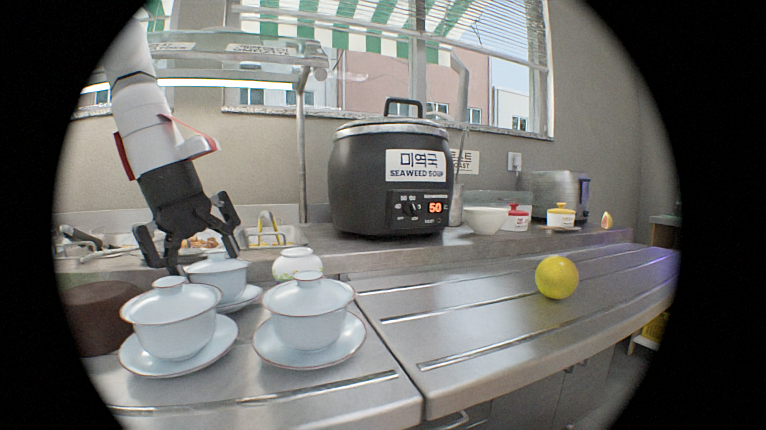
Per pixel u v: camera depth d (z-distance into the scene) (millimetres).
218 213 905
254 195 962
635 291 430
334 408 214
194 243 699
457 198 896
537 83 1389
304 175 934
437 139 642
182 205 353
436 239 680
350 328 326
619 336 329
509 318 367
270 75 779
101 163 785
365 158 607
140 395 207
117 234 735
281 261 410
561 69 1356
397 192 579
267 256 510
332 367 269
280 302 264
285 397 222
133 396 204
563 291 397
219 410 203
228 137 909
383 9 1042
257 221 878
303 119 910
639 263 605
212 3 823
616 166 1620
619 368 1360
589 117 1473
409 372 264
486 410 714
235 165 929
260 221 532
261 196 970
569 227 831
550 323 346
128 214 812
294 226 901
